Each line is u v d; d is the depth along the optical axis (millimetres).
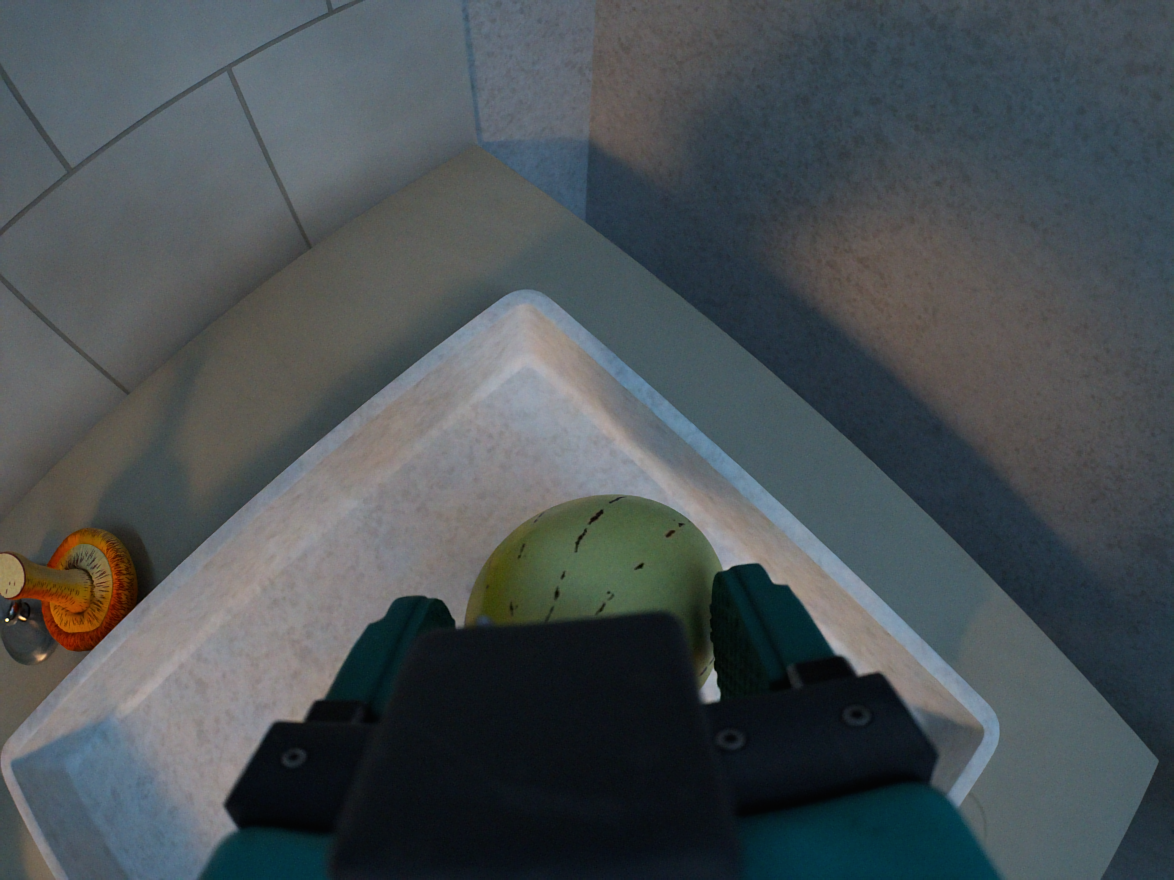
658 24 344
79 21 148
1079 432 303
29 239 192
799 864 50
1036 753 241
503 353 299
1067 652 422
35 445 258
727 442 305
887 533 289
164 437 290
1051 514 359
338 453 250
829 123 310
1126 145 186
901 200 310
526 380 310
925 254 322
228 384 306
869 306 386
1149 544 296
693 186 438
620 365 268
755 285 465
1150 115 169
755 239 429
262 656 245
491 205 365
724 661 129
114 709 221
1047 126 212
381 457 278
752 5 286
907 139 279
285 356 314
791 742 69
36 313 217
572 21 365
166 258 266
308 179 307
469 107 358
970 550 458
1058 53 184
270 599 256
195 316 308
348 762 71
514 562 143
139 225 239
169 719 227
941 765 217
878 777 61
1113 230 217
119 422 292
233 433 294
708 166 411
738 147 377
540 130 435
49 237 200
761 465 301
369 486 281
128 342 278
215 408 299
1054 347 286
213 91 222
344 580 263
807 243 392
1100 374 269
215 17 195
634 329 330
